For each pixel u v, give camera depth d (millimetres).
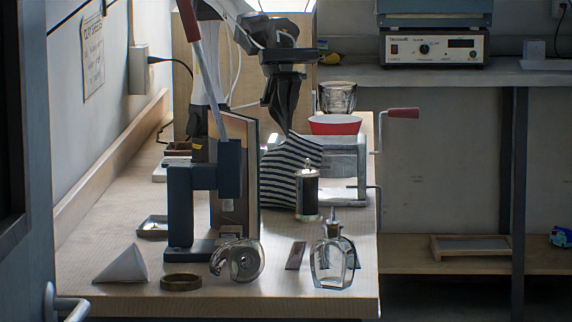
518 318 5372
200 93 3475
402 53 5305
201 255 2743
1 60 1964
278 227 3013
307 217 3047
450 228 5923
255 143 2869
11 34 1949
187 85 3903
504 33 5764
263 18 3295
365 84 5201
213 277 2648
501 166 5805
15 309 1944
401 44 5299
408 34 5291
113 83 3593
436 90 5818
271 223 3047
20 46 1958
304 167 3059
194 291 2561
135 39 3937
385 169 5888
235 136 2885
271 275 2659
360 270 2688
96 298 2543
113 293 2552
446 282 5959
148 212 3151
